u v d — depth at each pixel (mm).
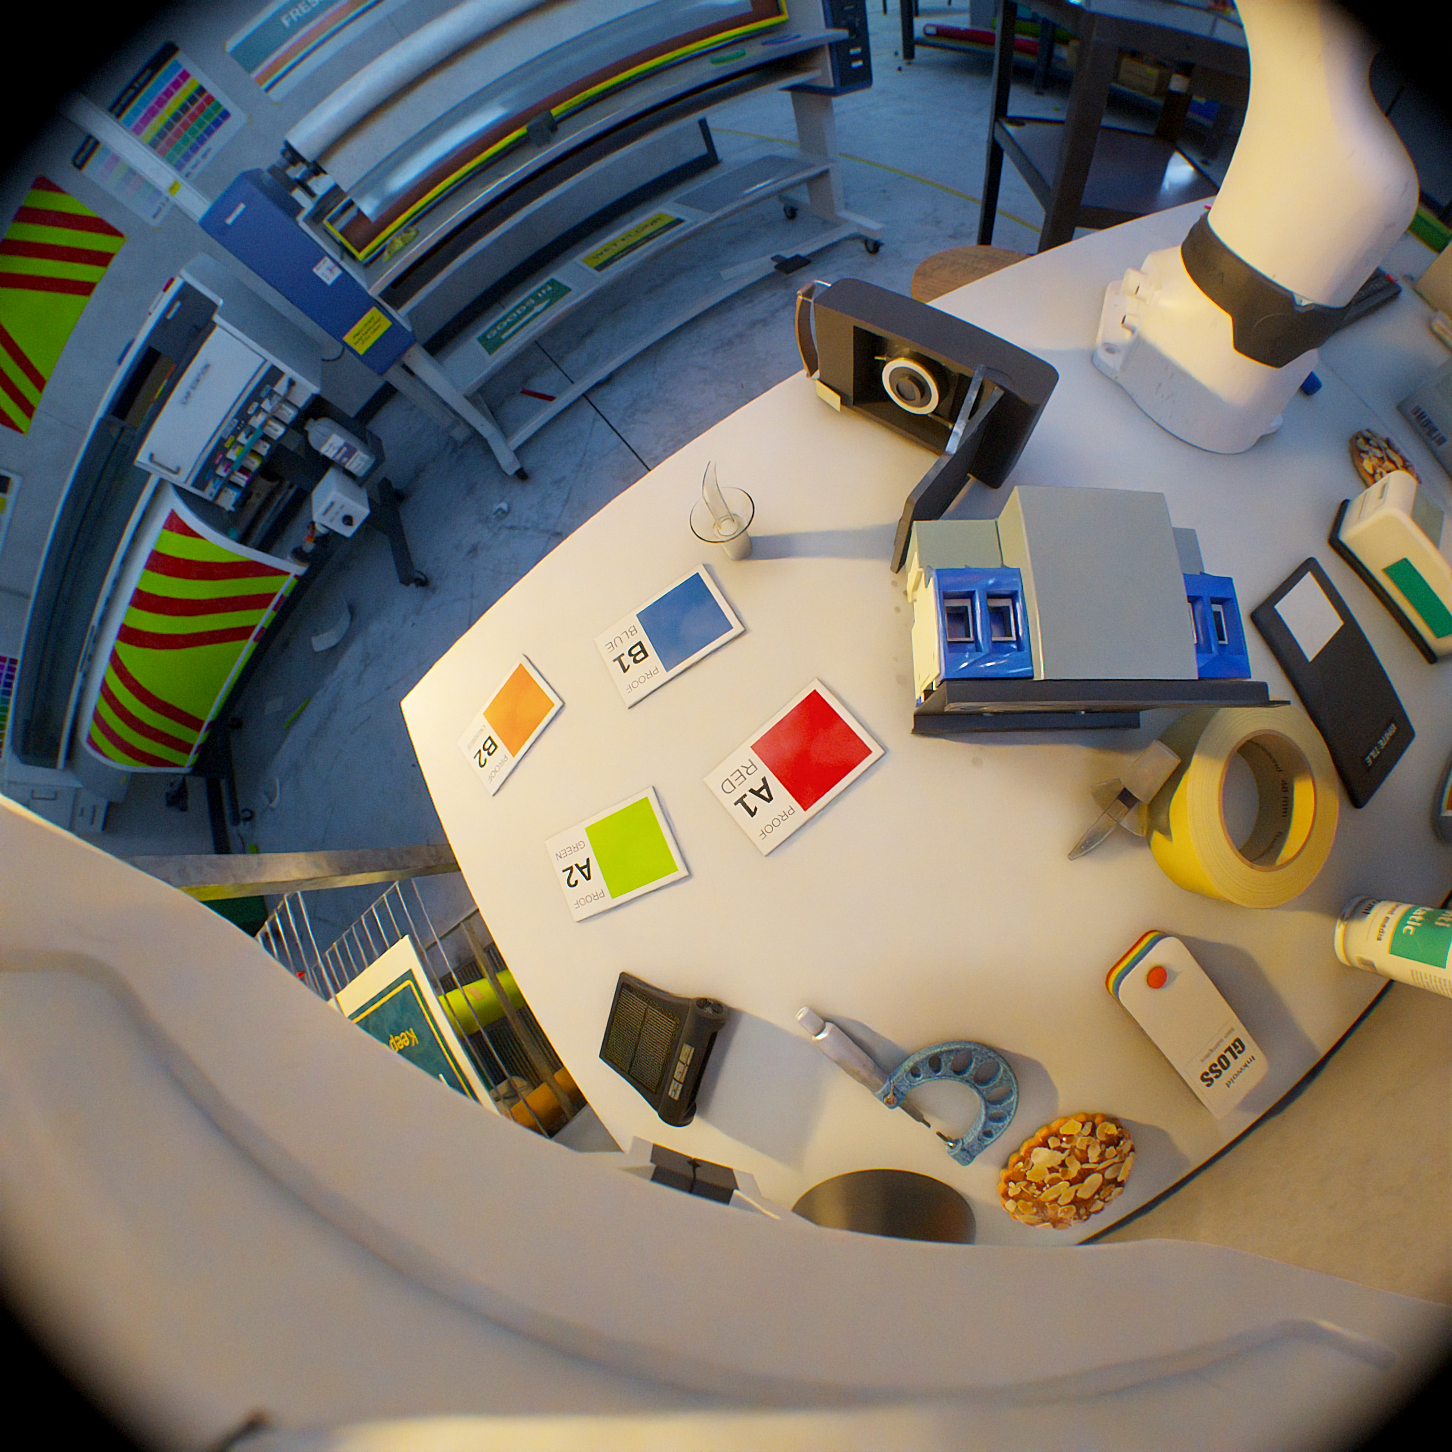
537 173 803
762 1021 273
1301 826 172
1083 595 150
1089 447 269
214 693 1274
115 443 615
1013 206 1280
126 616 844
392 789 1547
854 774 280
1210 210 126
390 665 1642
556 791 330
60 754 864
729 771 299
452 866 516
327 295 680
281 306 1248
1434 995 118
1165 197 479
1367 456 186
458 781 356
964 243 1305
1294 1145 140
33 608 602
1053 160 555
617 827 312
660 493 345
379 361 922
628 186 1728
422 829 1480
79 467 530
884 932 264
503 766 343
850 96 1718
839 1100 254
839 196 1236
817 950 272
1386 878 170
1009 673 163
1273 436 226
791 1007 270
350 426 1153
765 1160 257
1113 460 263
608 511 355
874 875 271
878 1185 226
